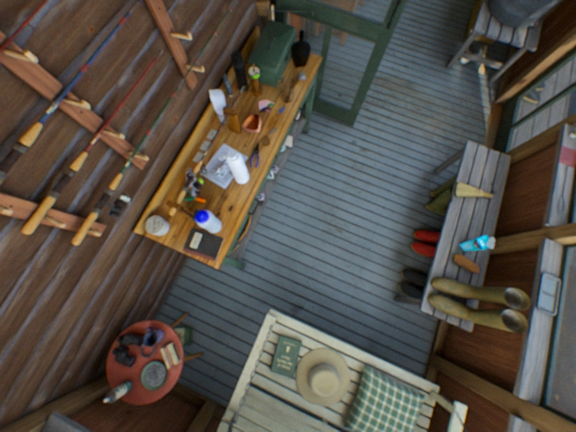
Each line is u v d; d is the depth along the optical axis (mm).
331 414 1443
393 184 2282
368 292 2042
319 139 2405
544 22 2341
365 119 2461
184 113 1339
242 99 1574
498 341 1477
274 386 1481
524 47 2124
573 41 1839
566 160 1457
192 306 2015
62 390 1291
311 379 1416
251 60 1459
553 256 1316
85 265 1104
